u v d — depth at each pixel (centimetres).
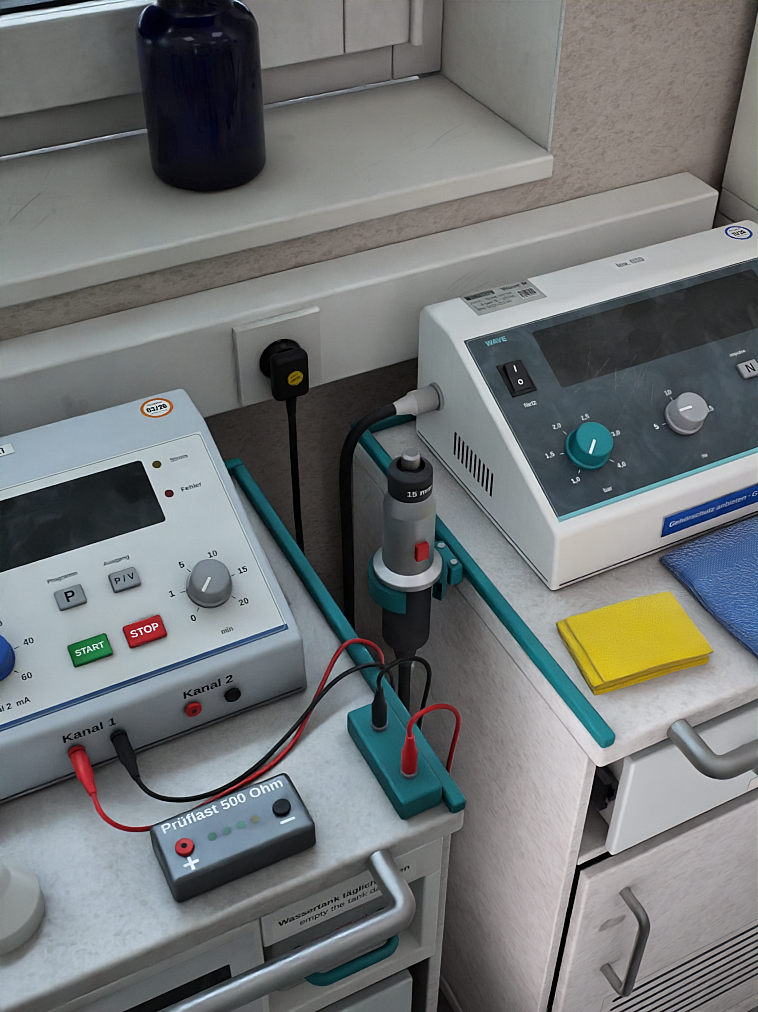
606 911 105.9
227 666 86.5
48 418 103.6
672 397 104.0
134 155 116.3
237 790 85.0
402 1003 98.2
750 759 87.9
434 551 100.3
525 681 96.4
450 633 107.9
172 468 93.1
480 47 123.4
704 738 94.3
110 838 82.1
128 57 113.1
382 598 98.9
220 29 101.9
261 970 75.4
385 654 126.2
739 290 110.7
